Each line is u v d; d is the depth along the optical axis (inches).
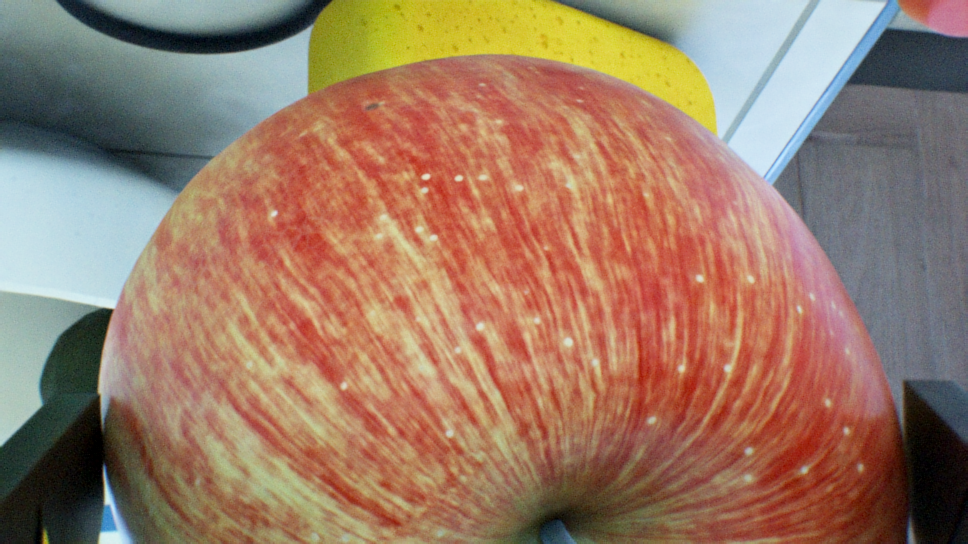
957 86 94.67
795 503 6.19
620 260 5.96
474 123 6.47
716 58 26.20
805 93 27.07
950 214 88.57
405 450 5.77
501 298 5.85
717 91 27.03
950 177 89.46
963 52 95.63
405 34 22.78
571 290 5.87
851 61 26.24
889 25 95.41
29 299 32.65
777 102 27.31
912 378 84.64
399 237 6.07
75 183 25.07
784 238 6.43
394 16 22.85
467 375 5.77
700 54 26.10
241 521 5.99
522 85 6.82
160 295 6.76
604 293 5.88
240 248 6.39
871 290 86.22
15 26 25.52
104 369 7.17
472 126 6.45
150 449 6.46
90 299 23.64
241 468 5.99
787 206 6.73
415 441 5.76
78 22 25.42
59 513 6.37
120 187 25.50
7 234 23.86
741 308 6.04
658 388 5.89
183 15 25.25
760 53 26.07
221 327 6.27
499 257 5.94
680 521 6.32
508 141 6.35
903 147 90.08
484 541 6.06
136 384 6.69
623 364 5.84
